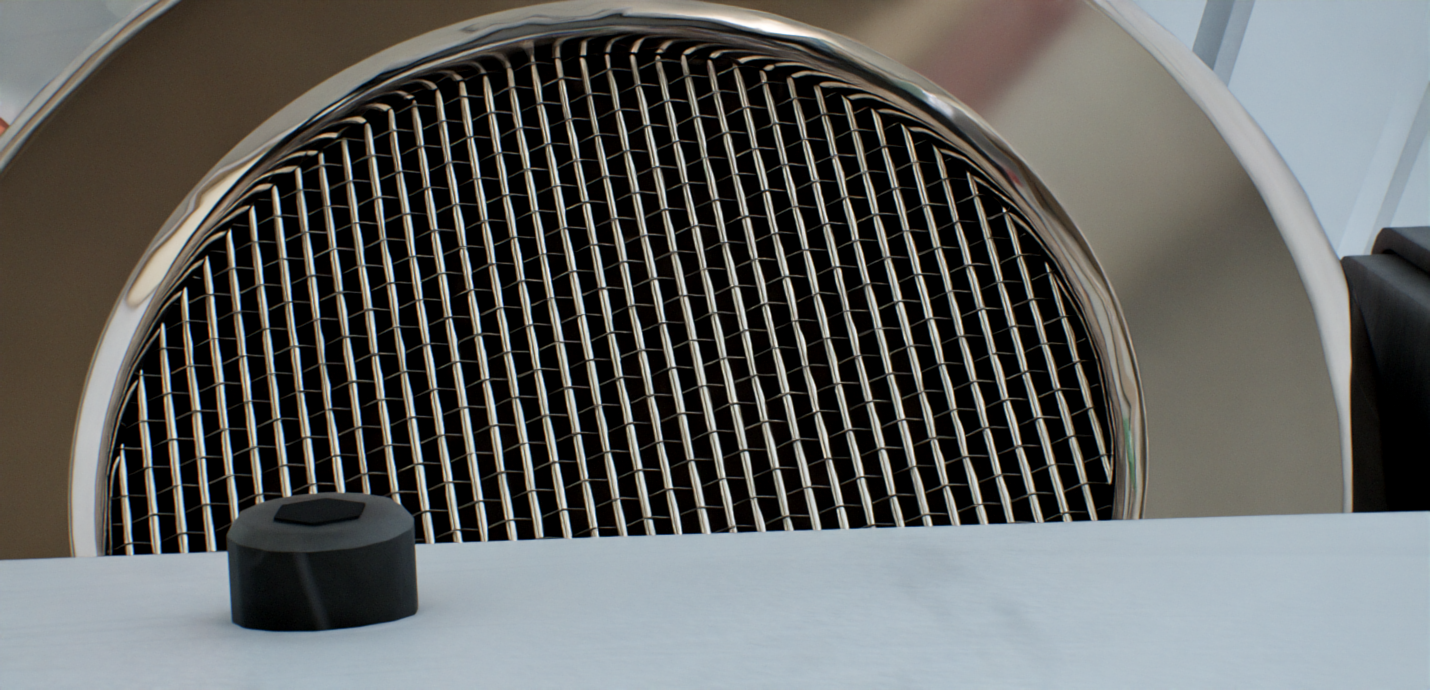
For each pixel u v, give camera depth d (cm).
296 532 5.3
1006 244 16.1
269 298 16.2
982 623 5.2
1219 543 6.3
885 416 18.7
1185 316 12.5
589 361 12.8
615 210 13.2
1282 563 5.9
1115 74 13.1
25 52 40.1
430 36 13.4
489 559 6.3
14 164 13.2
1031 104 13.1
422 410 18.3
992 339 12.8
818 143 16.2
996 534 6.6
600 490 20.1
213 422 16.6
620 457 19.7
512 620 5.4
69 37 39.4
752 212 17.0
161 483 16.4
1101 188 12.8
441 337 17.7
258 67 13.4
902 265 17.0
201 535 17.2
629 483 20.1
